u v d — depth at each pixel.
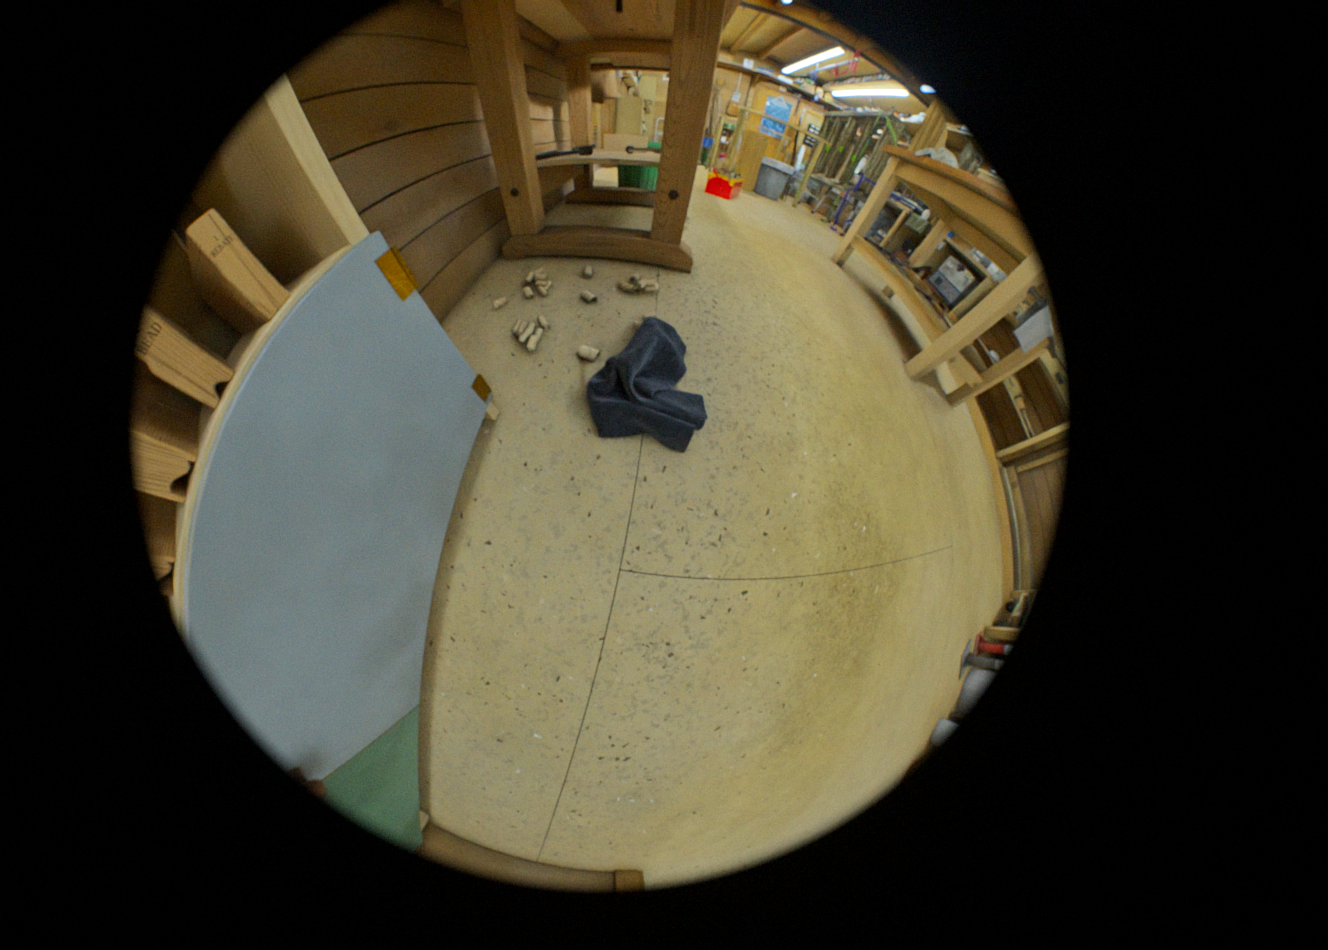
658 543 0.305
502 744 0.146
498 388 0.417
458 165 0.324
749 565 0.281
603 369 0.415
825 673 0.165
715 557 0.291
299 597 0.057
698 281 0.569
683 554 0.297
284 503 0.063
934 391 0.438
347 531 0.112
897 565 0.223
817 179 1.410
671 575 0.284
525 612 0.262
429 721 0.146
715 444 0.367
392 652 0.127
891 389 0.427
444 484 0.246
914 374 0.433
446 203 0.358
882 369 0.462
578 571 0.290
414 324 0.163
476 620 0.250
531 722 0.175
